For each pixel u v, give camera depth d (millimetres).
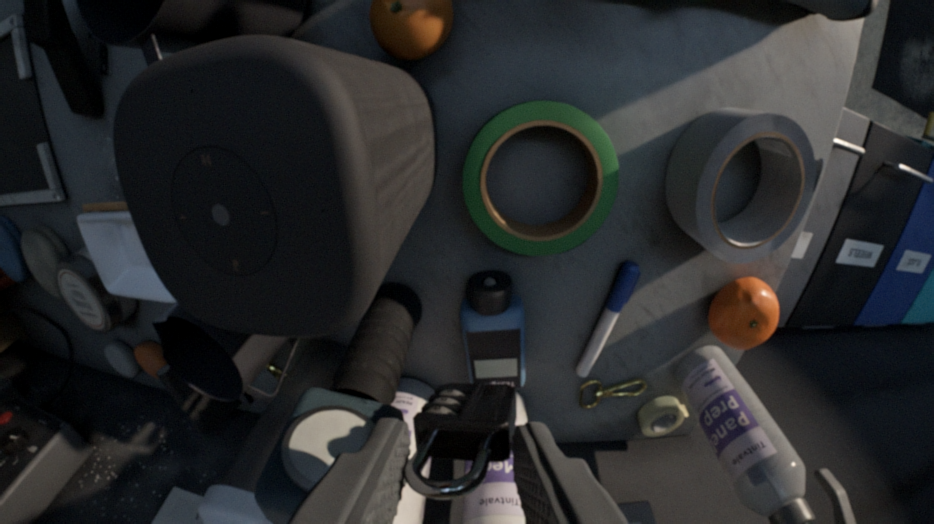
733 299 248
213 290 105
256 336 199
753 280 248
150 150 79
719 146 176
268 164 84
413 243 261
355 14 180
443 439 121
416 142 153
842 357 519
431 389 334
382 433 100
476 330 263
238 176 85
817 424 382
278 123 78
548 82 203
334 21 182
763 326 240
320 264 99
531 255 239
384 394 191
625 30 184
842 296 505
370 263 101
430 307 290
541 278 275
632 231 253
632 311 290
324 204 90
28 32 115
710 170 183
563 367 324
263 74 72
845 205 413
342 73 81
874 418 371
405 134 132
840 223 430
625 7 176
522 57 196
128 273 244
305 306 107
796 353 539
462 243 261
